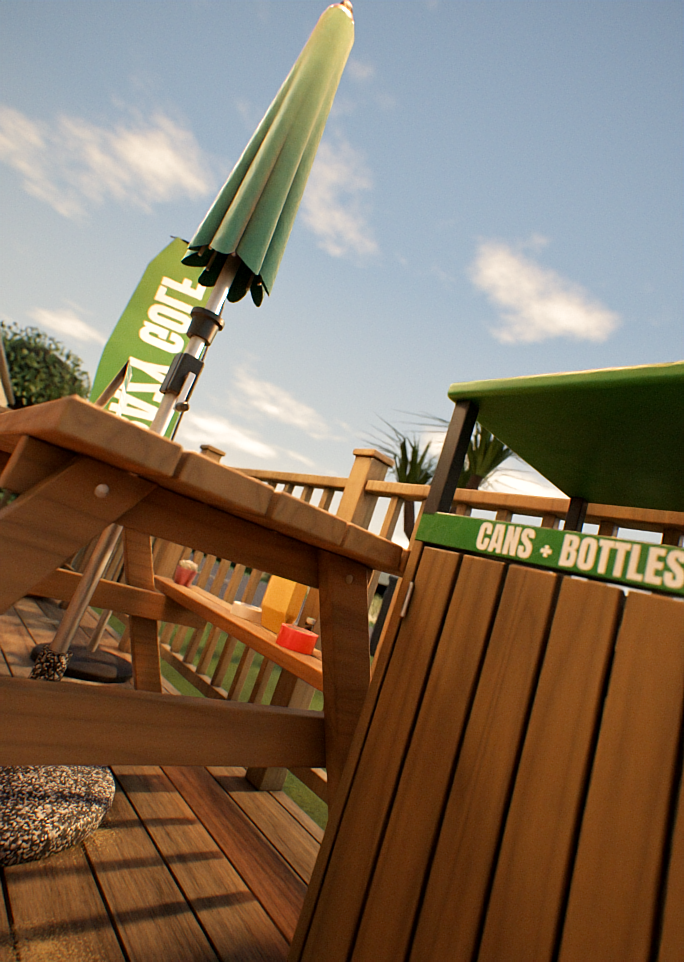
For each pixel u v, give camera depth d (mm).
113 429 518
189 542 763
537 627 596
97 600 1697
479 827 555
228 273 1372
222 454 2752
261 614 1666
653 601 524
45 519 602
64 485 614
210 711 798
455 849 563
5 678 642
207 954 868
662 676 494
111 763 703
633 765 483
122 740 711
